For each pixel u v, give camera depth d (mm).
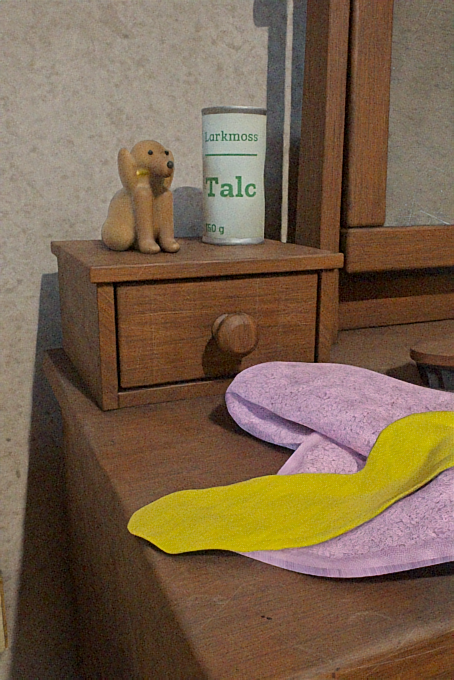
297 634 223
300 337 488
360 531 265
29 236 596
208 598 242
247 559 266
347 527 266
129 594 382
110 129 603
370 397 354
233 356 435
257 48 643
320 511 293
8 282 598
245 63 642
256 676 204
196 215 659
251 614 233
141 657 366
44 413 642
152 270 420
